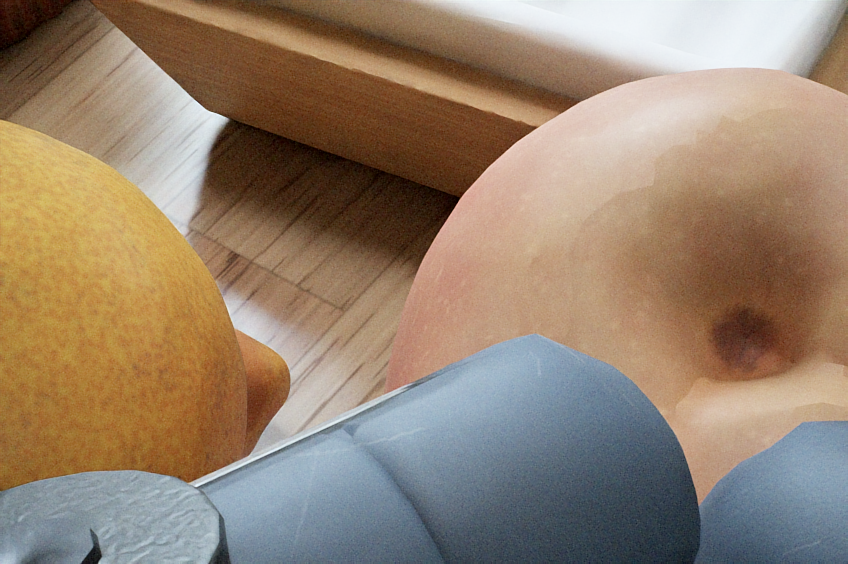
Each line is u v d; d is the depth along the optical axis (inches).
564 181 6.52
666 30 10.10
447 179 10.40
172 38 10.48
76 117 11.76
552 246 6.39
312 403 9.82
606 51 8.65
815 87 6.84
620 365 6.20
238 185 11.10
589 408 2.71
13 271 7.20
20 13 12.20
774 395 6.12
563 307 6.29
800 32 8.56
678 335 6.37
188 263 8.18
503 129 9.26
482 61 9.33
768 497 3.08
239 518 2.49
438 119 9.58
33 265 7.28
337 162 11.12
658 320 6.33
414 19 9.27
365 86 9.66
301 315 10.28
